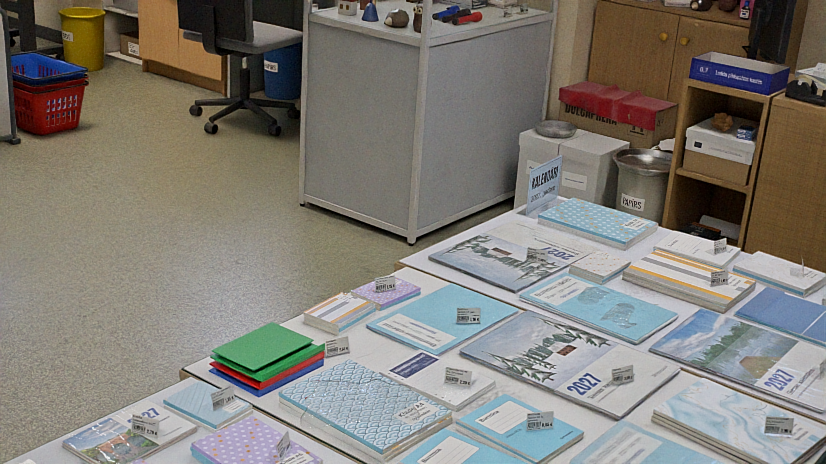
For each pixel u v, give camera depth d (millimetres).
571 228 3366
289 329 2576
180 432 2223
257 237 4326
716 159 4093
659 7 4607
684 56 4574
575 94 4656
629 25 4690
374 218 4427
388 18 4208
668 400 2432
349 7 4356
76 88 5340
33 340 3464
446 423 2325
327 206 4565
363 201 4440
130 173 4897
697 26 4506
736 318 2901
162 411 2290
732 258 3245
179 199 4646
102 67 6480
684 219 4393
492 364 2565
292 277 4009
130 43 6696
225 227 4399
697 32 4513
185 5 5331
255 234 4353
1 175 4774
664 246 3276
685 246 3287
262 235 4348
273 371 2400
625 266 3112
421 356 2573
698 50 4530
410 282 2982
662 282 3010
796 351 2725
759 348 2727
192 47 6133
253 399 2384
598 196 4461
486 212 4731
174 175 4909
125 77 6344
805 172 3873
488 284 2999
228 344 2492
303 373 2486
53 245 4136
